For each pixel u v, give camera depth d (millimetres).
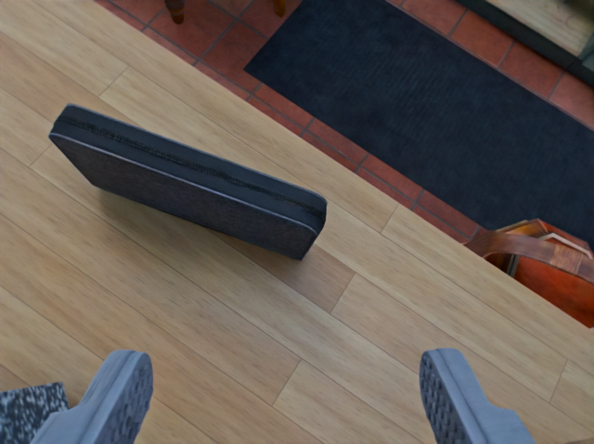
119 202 349
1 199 338
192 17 1399
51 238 334
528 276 864
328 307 345
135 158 255
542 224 921
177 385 316
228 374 322
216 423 312
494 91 1455
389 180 1319
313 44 1420
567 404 346
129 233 343
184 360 321
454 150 1371
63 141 258
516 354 353
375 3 1500
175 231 347
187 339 325
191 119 377
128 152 255
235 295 339
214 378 320
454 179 1342
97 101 371
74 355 313
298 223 256
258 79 1361
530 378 348
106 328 321
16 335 312
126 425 113
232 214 280
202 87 387
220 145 373
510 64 1501
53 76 373
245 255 349
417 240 370
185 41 1371
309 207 259
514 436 95
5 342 310
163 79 385
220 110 383
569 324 365
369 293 352
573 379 352
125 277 333
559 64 1520
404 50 1458
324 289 349
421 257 366
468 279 366
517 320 361
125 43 390
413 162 1341
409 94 1410
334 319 343
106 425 101
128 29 395
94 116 259
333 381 330
